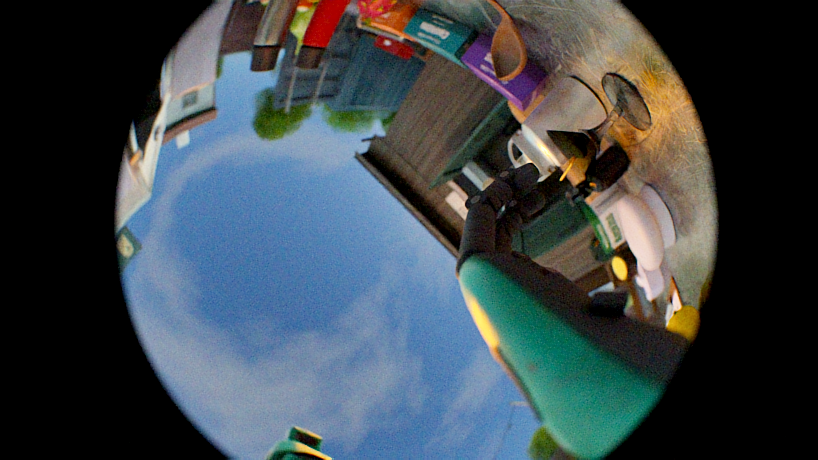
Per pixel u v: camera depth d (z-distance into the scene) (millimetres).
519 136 238
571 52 87
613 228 277
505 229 145
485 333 64
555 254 1987
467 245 111
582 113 142
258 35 120
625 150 136
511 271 65
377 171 2577
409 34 277
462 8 147
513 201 152
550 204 4153
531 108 621
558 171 3755
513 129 3660
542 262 2144
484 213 127
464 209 2434
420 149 2351
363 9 161
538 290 51
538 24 83
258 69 189
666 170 52
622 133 117
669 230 69
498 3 86
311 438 215
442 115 1967
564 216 1520
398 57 2587
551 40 95
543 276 57
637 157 110
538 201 135
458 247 2717
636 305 934
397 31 301
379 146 2651
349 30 1474
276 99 1597
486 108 1672
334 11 181
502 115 1389
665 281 102
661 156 52
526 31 115
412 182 2669
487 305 63
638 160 111
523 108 312
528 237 1912
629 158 136
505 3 79
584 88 122
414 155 2443
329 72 1971
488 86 1524
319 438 233
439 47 275
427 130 2164
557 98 160
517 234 2129
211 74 678
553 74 178
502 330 52
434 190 2542
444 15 215
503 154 4396
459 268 104
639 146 91
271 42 154
